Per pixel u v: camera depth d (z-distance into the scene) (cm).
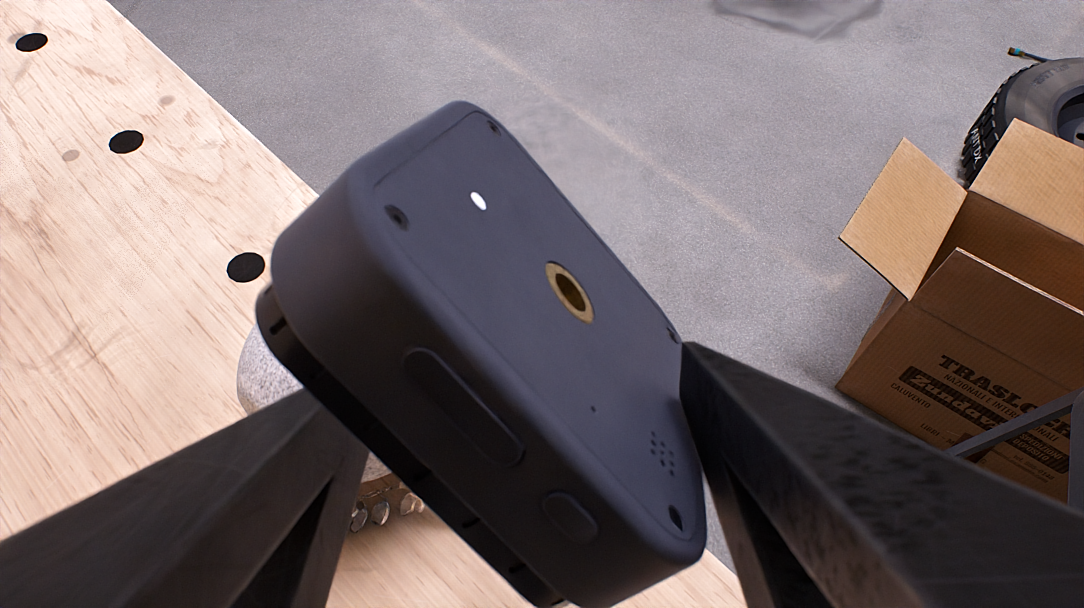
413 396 7.2
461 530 8.2
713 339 140.1
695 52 189.1
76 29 45.5
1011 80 162.3
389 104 173.1
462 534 8.3
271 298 7.7
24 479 29.5
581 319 9.5
